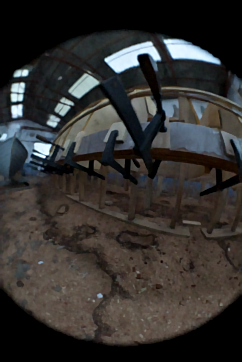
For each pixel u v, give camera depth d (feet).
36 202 3.223
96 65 4.903
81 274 0.915
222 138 0.490
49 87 6.517
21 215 1.785
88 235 2.044
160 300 0.493
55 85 6.965
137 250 1.685
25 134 16.342
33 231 1.445
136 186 2.765
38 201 3.395
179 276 0.860
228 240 1.228
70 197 4.592
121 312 0.352
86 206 3.827
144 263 1.304
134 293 0.682
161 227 2.457
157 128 0.609
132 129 0.398
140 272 1.066
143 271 1.088
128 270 1.135
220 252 0.989
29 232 1.331
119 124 1.025
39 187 6.287
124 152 1.048
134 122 0.381
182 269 0.999
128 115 0.326
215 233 1.662
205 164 0.752
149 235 2.285
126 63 4.765
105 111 2.606
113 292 0.696
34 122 17.177
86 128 2.195
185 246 1.606
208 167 0.763
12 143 1.767
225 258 0.724
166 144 0.711
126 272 1.092
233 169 0.529
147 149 0.583
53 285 0.497
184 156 0.789
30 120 15.314
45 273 0.627
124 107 0.284
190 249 1.481
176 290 0.589
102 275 0.995
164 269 1.097
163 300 0.479
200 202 5.468
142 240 2.064
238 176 0.384
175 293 0.537
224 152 0.502
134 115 0.353
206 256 1.092
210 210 4.135
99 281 0.865
